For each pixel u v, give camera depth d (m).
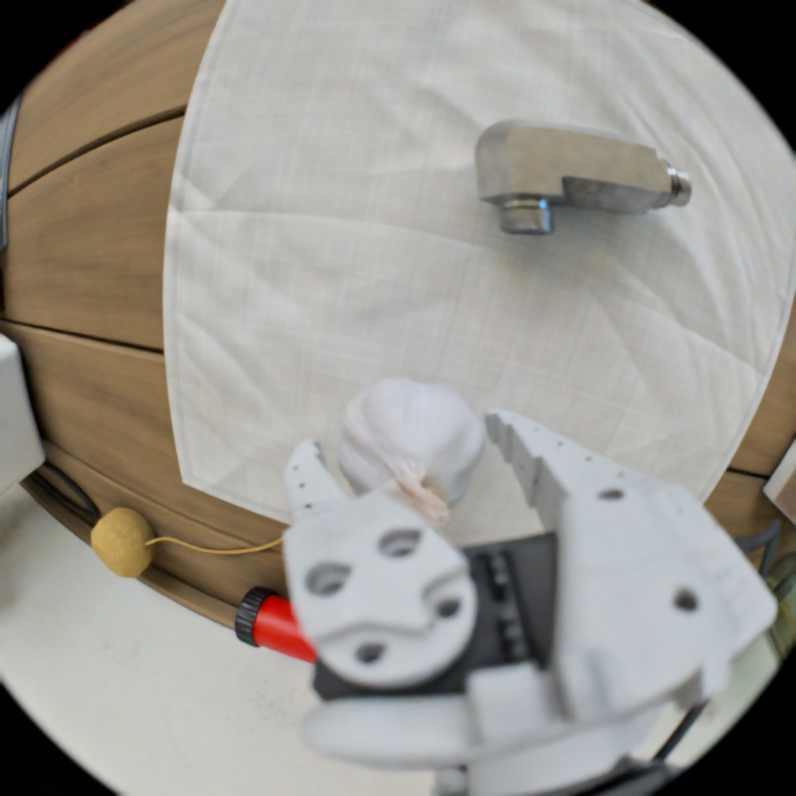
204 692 0.166
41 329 0.159
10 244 0.130
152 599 0.227
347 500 0.070
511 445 0.093
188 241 0.114
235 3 0.060
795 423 0.092
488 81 0.074
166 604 0.228
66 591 0.186
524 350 0.113
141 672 0.158
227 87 0.083
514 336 0.111
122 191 0.108
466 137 0.085
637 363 0.105
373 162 0.094
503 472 0.135
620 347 0.104
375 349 0.122
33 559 0.192
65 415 0.185
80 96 0.079
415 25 0.066
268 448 0.150
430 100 0.081
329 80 0.081
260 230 0.109
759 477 0.114
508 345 0.113
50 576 0.189
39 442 0.195
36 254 0.130
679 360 0.100
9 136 0.081
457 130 0.085
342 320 0.119
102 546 0.168
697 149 0.062
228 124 0.091
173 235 0.114
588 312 0.102
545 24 0.055
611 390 0.112
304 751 0.143
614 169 0.061
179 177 0.102
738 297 0.082
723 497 0.121
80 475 0.217
